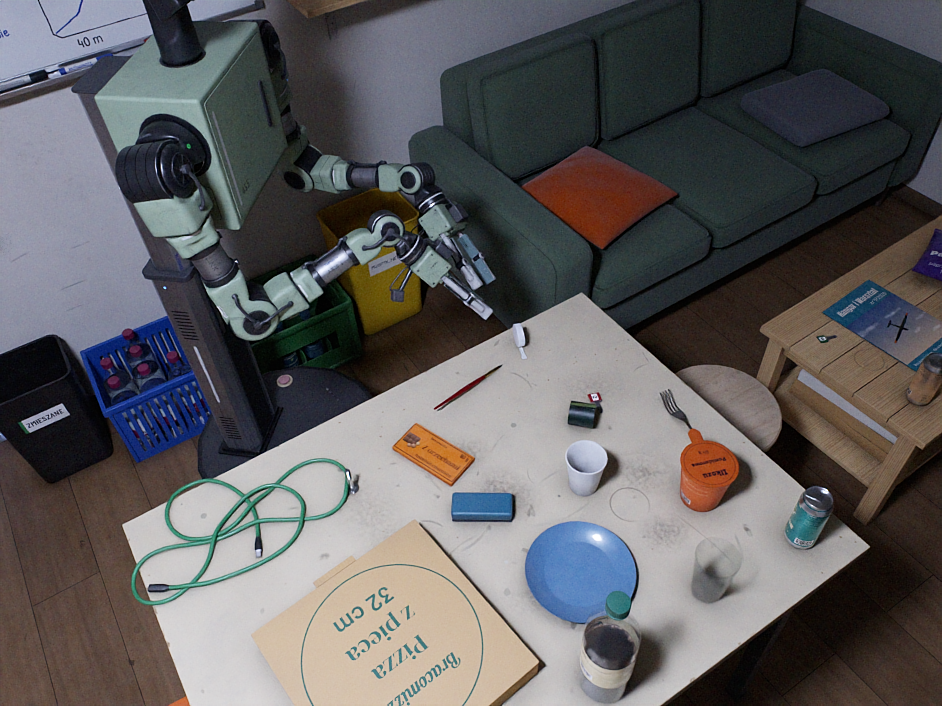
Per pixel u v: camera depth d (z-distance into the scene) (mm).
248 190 1494
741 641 1268
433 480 1513
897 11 2879
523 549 1402
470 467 1529
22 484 2470
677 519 1425
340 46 2348
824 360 2066
